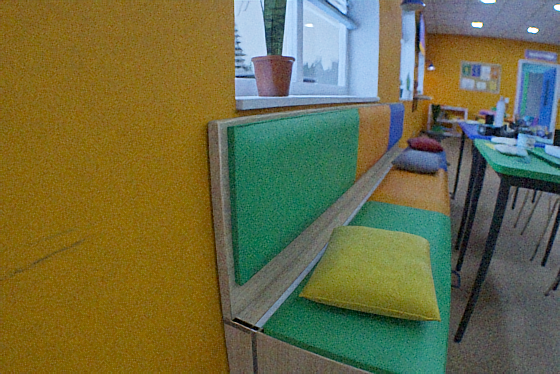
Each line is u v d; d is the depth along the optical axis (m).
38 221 0.318
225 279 0.658
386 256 0.678
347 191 1.402
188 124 0.527
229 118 0.603
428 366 0.496
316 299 0.634
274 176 0.681
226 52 0.577
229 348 0.736
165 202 0.510
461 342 1.040
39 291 0.325
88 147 0.367
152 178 0.476
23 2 0.247
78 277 0.377
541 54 5.362
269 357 0.667
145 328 0.500
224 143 0.570
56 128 0.323
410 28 3.787
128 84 0.403
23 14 0.252
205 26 0.511
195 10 0.481
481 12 4.320
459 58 6.437
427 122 7.315
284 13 0.763
